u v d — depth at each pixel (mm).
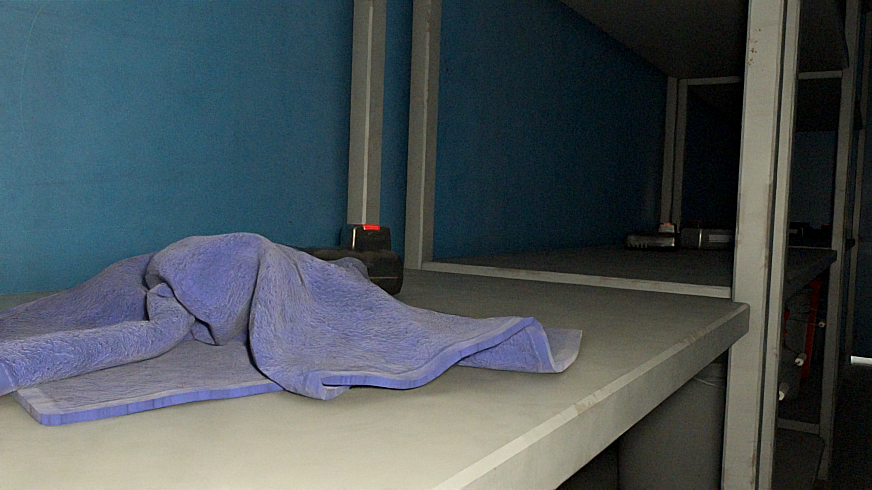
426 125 1037
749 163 689
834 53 1824
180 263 337
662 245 1560
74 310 414
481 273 998
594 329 502
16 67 587
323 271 376
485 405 299
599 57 1746
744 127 691
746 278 693
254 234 336
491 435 260
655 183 2235
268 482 209
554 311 584
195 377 309
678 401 1434
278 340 324
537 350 345
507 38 1326
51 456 223
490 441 253
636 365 389
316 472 218
